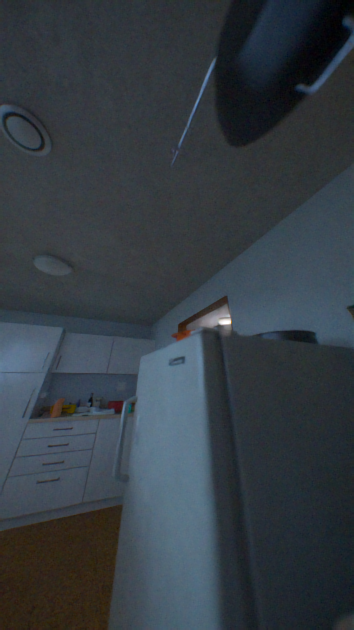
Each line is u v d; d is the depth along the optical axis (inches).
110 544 50.99
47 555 47.67
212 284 67.67
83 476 65.81
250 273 50.52
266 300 43.22
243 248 54.37
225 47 11.64
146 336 125.52
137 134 29.42
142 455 22.07
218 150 31.38
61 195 39.18
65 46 21.72
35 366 76.52
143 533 17.27
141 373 31.19
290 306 37.30
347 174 33.51
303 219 39.55
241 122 13.12
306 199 39.69
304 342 22.35
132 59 22.57
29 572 43.40
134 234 49.45
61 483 63.02
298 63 9.75
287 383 18.01
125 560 19.29
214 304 64.73
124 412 27.91
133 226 46.90
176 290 79.67
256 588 10.04
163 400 20.51
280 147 30.93
